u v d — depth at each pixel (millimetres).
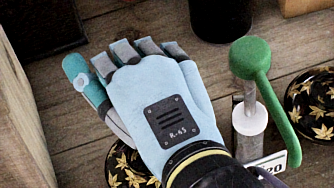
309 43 1050
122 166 884
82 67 588
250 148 792
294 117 909
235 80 1029
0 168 769
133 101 547
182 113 540
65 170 979
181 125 535
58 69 1076
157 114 540
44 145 964
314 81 906
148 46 589
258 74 649
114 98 556
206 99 560
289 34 1063
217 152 517
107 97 578
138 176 873
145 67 558
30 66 1085
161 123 537
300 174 937
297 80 933
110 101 574
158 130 535
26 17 1013
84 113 1027
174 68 560
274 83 1019
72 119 1024
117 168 886
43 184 829
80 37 1089
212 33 1041
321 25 1066
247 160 819
